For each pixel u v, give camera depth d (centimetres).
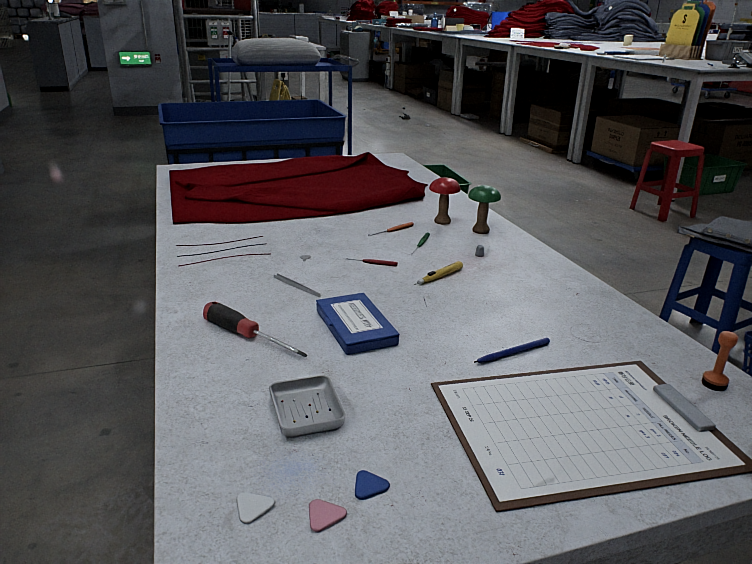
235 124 287.3
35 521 156.8
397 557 56.1
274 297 104.4
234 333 92.8
